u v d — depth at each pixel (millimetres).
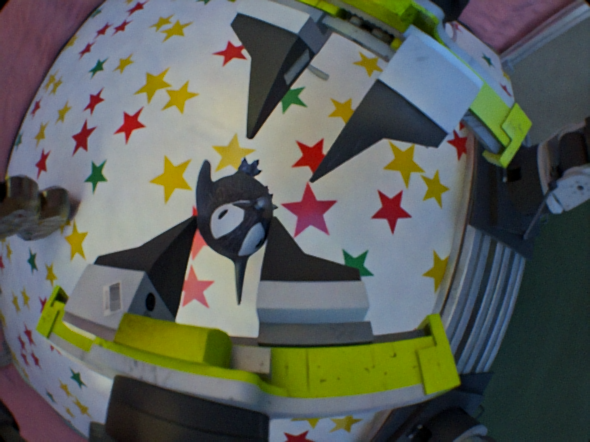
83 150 235
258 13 80
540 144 171
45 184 223
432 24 60
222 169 255
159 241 107
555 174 161
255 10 80
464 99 73
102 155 239
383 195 273
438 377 60
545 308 522
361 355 72
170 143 250
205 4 261
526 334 572
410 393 59
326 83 272
